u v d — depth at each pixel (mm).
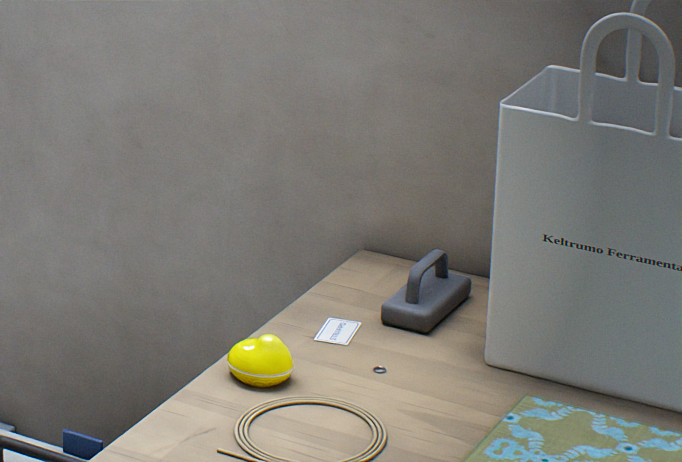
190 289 2574
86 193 2620
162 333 2622
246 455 1947
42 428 2794
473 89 2262
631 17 1906
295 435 1982
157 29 2477
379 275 2335
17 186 2681
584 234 2005
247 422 2001
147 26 2484
